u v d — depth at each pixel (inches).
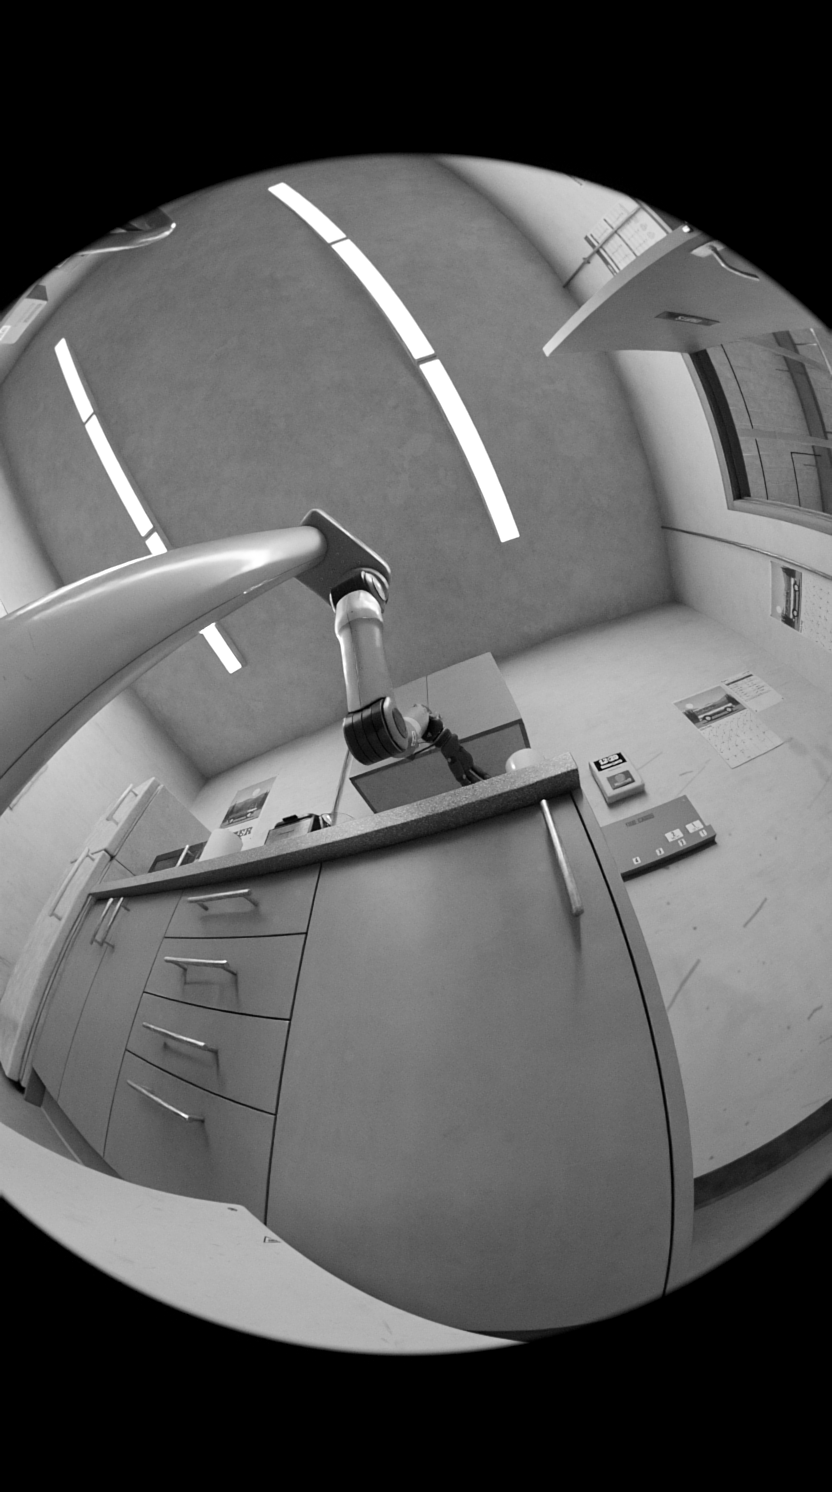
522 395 47.89
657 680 55.29
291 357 42.10
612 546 67.78
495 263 22.46
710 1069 14.73
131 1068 13.95
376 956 16.63
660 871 32.53
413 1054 11.86
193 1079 12.95
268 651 88.70
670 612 69.75
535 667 77.26
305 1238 4.55
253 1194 6.67
